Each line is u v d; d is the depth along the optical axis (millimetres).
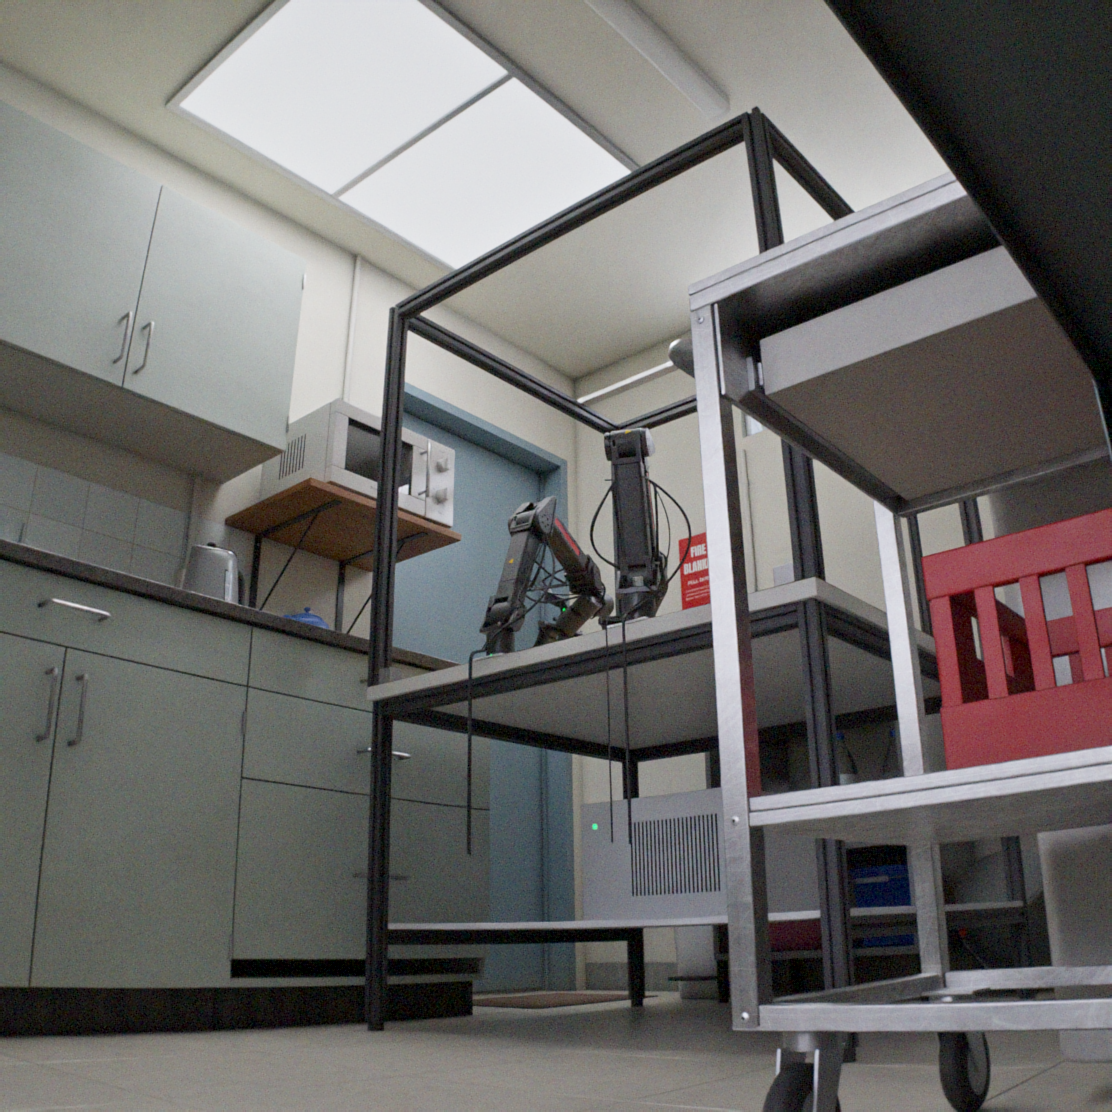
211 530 2923
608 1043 1861
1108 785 678
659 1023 2243
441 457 3147
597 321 4112
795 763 3377
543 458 4242
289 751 2275
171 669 2098
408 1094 1265
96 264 2460
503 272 3791
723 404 965
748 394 1000
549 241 2435
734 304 1000
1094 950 1040
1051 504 1207
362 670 2497
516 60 2823
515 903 3651
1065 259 545
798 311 1011
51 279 2352
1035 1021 640
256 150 3106
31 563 1899
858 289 974
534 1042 1899
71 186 2447
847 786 779
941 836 1015
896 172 3272
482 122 3040
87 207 2472
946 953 1076
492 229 3532
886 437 1085
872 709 2564
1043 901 2466
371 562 3281
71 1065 1394
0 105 2331
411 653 2608
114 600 2032
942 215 867
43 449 2574
